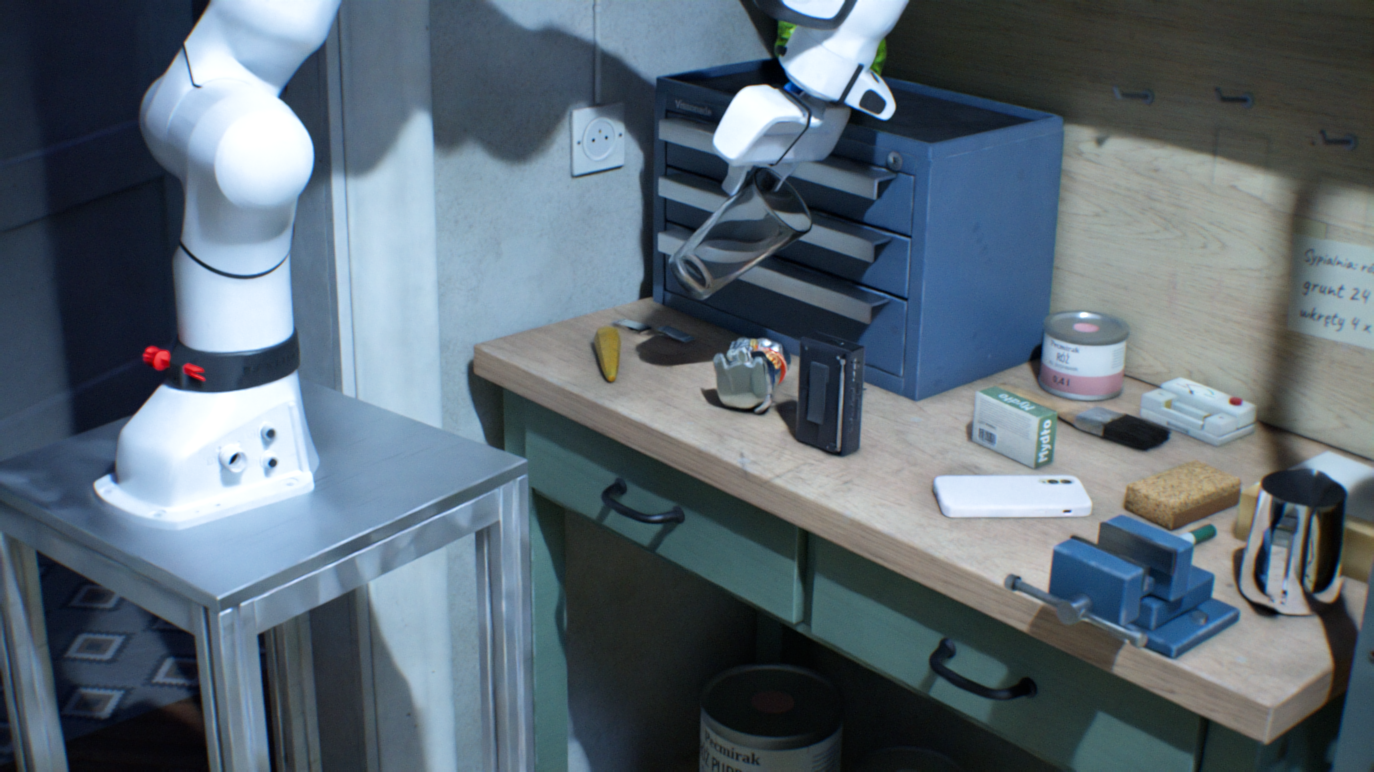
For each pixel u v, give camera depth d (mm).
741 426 2000
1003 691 1668
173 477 1663
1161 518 1760
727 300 2278
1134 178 2072
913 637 1789
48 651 1847
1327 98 1855
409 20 2050
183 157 1605
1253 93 1923
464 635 2410
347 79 2028
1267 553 1584
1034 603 1628
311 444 1785
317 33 1643
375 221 2114
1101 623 1474
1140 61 2027
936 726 2594
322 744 2425
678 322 2319
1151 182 2055
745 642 2796
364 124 2067
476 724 2470
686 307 2343
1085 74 2090
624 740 2677
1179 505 1749
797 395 2087
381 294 2149
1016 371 2164
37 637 1832
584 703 2599
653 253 2370
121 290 3996
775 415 2030
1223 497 1789
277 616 1596
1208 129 1979
